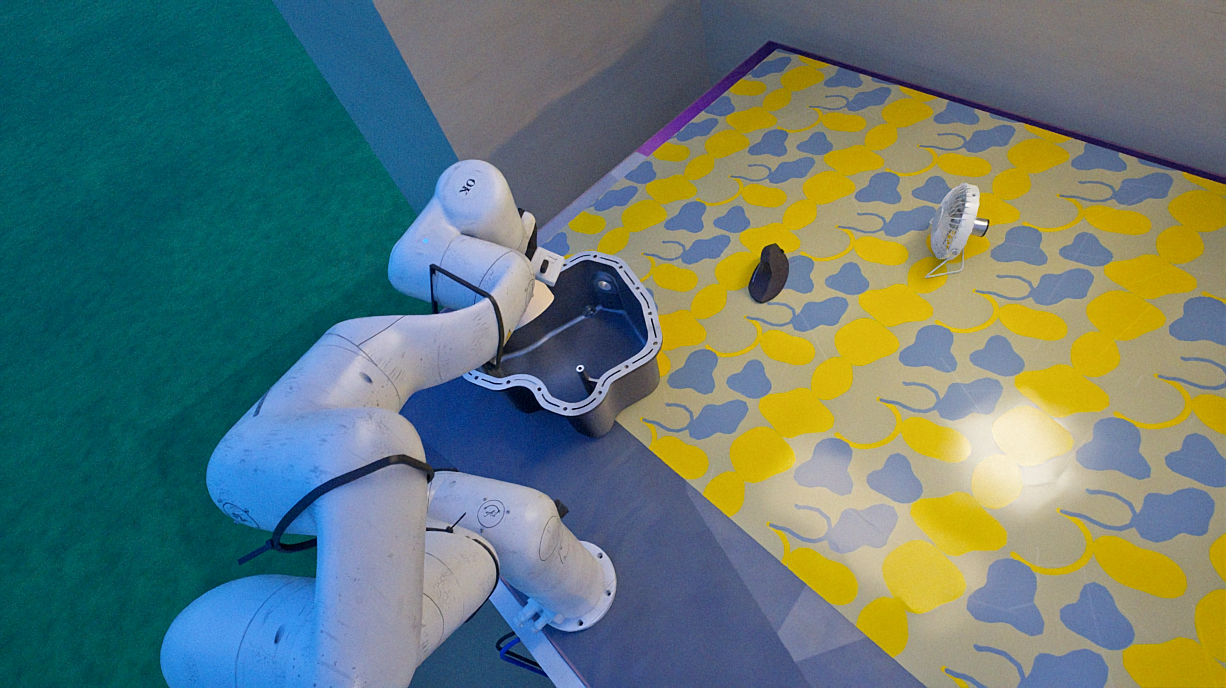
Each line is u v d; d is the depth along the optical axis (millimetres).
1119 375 894
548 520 664
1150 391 872
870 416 946
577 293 1138
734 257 1185
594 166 1930
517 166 1740
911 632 776
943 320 1008
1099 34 1126
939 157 1207
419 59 1403
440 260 584
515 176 1754
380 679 367
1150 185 1061
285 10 2044
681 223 1268
